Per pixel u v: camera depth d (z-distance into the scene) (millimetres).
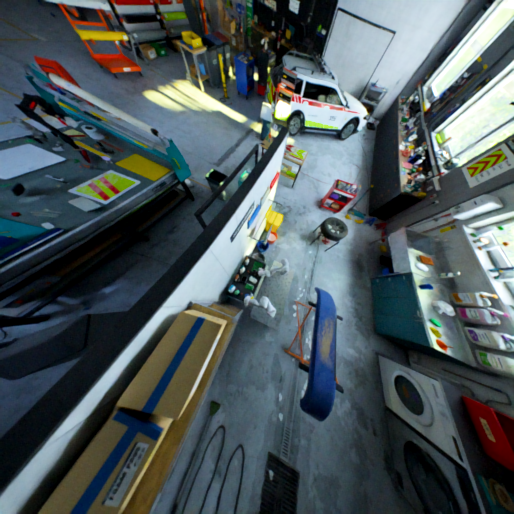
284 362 2416
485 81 4235
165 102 5074
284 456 2131
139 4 5564
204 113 5356
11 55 4357
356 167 5911
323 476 2077
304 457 2094
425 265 2862
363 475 2162
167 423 745
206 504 1847
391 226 4326
